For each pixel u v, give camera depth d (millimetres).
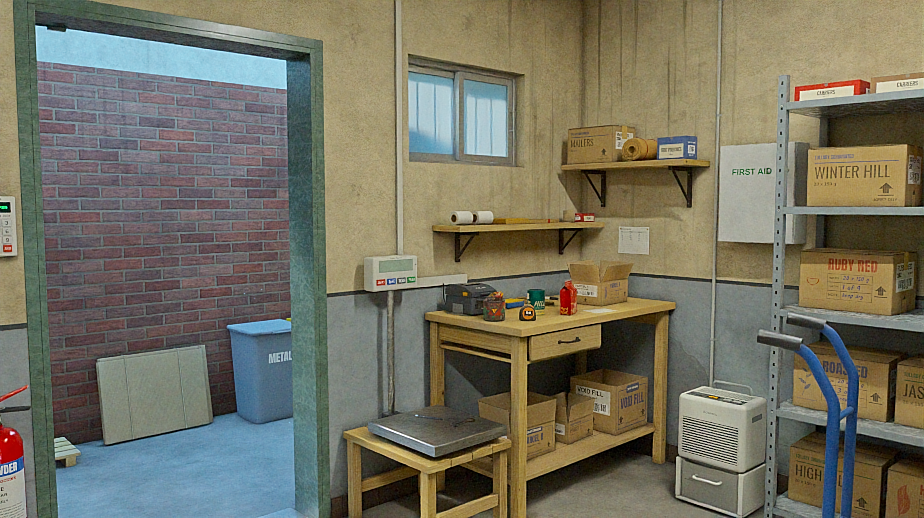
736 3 3504
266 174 4923
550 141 4050
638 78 3935
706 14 3622
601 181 4126
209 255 4682
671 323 3866
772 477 3006
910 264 2858
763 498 3295
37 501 2385
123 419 4241
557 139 4090
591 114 4180
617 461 3924
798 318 1815
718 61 3572
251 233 4873
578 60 4178
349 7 3108
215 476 3711
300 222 3118
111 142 4236
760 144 3304
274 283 5010
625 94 4002
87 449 4115
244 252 4846
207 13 2689
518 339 3055
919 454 2947
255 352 4532
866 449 3012
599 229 4182
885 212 2639
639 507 3325
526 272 3975
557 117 4080
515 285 3920
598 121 4146
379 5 3213
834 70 3190
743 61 3495
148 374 4371
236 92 4744
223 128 4698
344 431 3182
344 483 3229
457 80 3657
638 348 4028
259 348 4539
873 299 2794
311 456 3157
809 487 3026
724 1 3549
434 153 3615
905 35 2976
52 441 2407
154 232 4435
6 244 2263
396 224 3341
